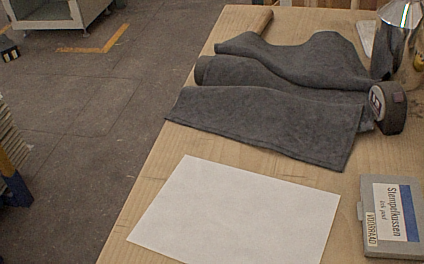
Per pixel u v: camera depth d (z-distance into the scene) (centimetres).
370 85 68.2
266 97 65.7
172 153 63.7
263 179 57.7
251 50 73.9
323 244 48.7
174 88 235.5
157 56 265.1
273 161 60.3
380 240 46.3
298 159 59.6
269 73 69.9
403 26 61.9
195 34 282.7
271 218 52.5
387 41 65.2
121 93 237.4
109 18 319.7
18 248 160.9
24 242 163.0
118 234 53.1
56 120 224.5
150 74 249.5
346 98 69.1
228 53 75.3
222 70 70.1
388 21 63.4
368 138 61.8
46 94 245.9
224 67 70.1
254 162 60.5
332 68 71.4
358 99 68.5
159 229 53.0
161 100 228.0
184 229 52.6
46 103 238.4
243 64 69.5
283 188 56.1
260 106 65.3
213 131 65.9
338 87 69.8
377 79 68.5
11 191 171.9
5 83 262.3
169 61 258.7
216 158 62.0
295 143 61.5
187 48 268.9
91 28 309.5
